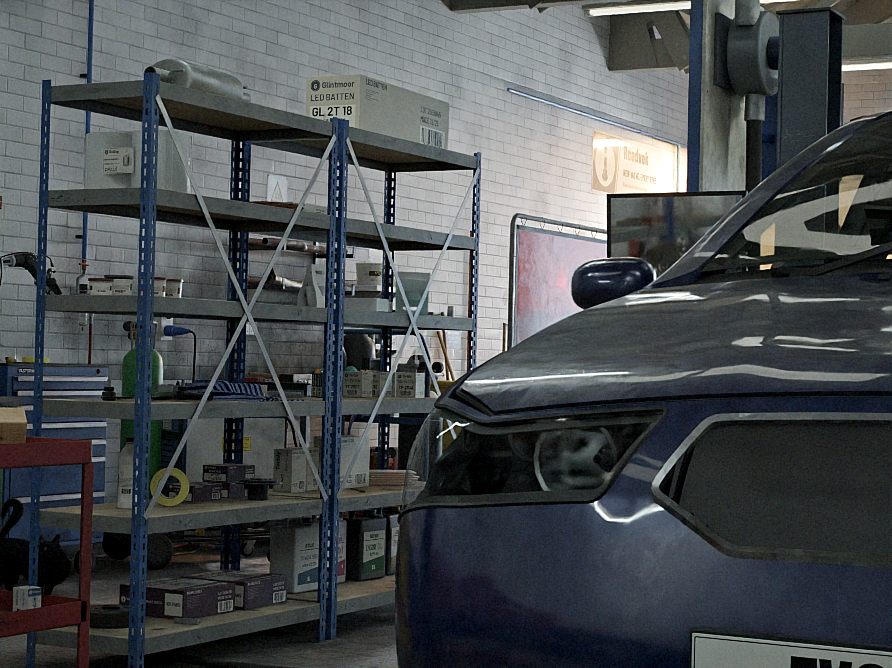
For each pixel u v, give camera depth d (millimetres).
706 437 2265
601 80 14636
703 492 2207
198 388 6467
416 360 10707
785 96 6463
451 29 12414
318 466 7247
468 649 2370
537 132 13617
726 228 3457
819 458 2158
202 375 9976
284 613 6429
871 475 2109
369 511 7481
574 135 14197
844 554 2062
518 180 13349
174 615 6157
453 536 2430
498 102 13048
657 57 14560
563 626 2254
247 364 10351
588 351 2659
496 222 13049
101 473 8488
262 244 10324
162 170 5879
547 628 2270
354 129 6793
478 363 12838
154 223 5743
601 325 2850
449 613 2399
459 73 12525
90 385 8403
